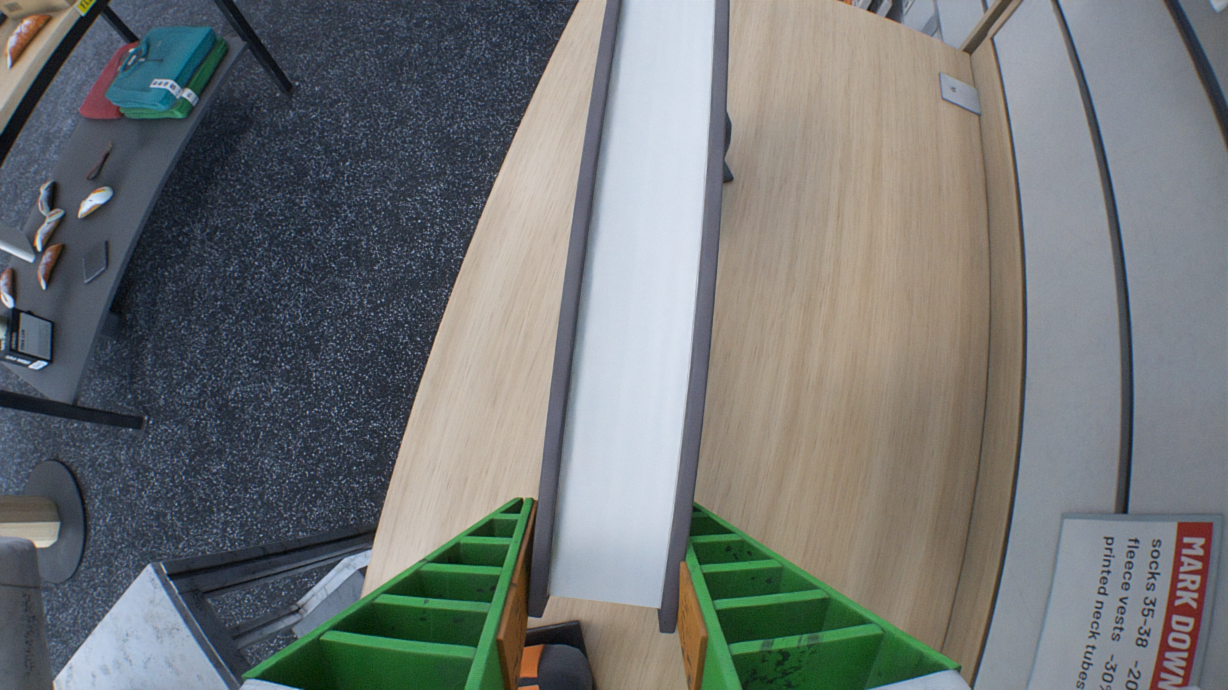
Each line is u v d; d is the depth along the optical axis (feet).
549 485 0.282
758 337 1.190
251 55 4.856
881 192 1.306
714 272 0.292
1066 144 0.971
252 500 3.656
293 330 4.032
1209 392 0.513
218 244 4.221
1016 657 0.770
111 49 5.035
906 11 2.123
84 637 3.146
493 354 1.163
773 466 1.117
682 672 0.998
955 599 1.040
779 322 1.201
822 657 0.195
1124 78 0.753
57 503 3.395
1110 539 0.643
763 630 0.231
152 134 3.555
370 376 3.959
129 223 3.318
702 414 0.284
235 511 3.622
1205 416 0.513
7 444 3.563
